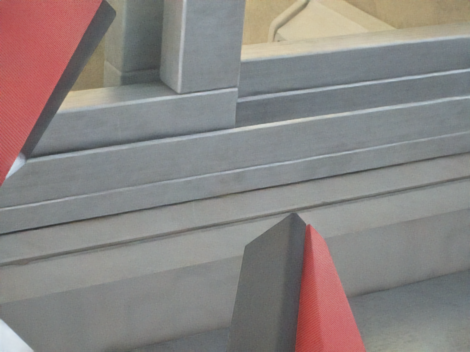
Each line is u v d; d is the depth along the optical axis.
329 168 0.511
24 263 0.428
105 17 0.100
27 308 0.409
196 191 0.481
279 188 0.502
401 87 0.550
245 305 0.100
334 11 3.481
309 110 0.529
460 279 0.493
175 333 0.447
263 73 0.516
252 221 0.472
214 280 0.446
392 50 0.546
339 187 0.507
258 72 0.514
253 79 0.514
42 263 0.429
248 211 0.480
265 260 0.105
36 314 0.412
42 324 0.415
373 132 0.515
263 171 0.494
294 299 0.097
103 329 0.430
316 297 0.096
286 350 0.089
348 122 0.505
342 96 0.535
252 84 0.515
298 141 0.496
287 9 3.586
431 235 0.494
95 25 0.097
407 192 0.508
